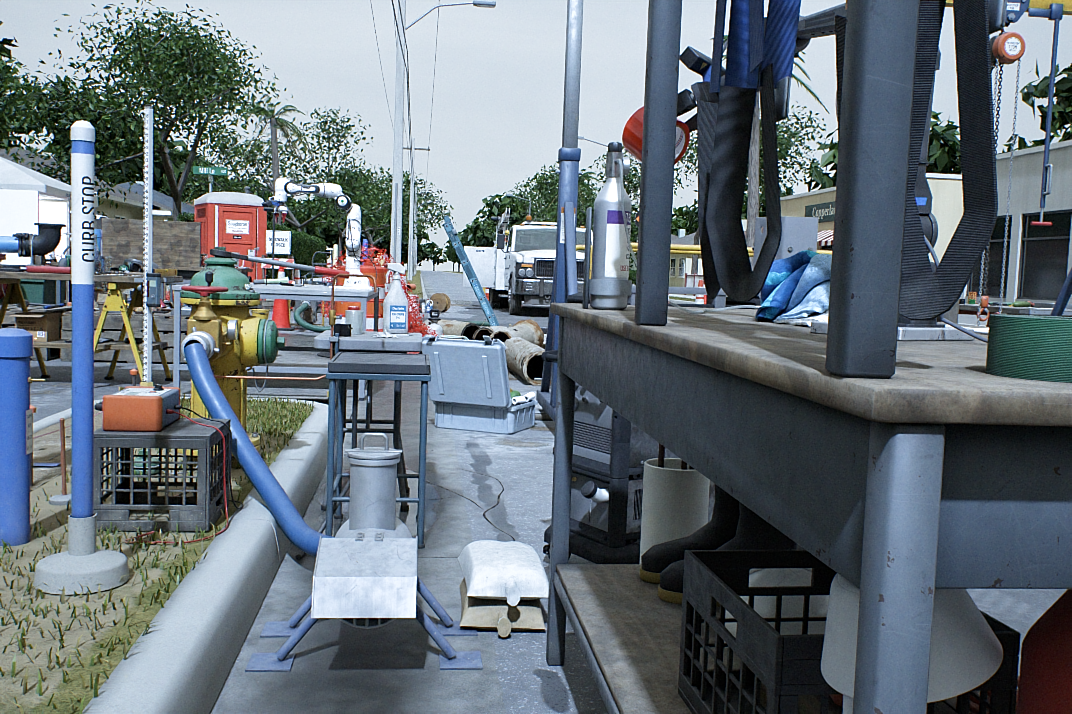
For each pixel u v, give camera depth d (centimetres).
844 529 79.6
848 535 78.8
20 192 1461.2
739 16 139.5
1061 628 107.3
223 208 1972.7
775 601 187.1
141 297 783.3
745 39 139.4
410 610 221.5
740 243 130.1
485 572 263.7
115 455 291.8
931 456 71.3
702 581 157.7
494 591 261.9
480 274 2439.5
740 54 139.5
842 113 76.0
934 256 128.8
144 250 510.7
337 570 223.6
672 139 141.9
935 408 70.0
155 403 295.5
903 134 73.3
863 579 74.9
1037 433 77.9
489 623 263.7
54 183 2088.6
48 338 736.9
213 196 1965.8
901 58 72.8
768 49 124.4
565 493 240.7
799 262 171.4
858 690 75.2
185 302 382.3
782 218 341.4
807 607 170.7
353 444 345.2
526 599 264.9
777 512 94.3
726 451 110.2
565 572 235.1
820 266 163.1
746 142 127.6
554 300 586.7
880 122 73.0
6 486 274.6
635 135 176.2
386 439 249.8
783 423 93.4
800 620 170.7
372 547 232.4
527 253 2174.2
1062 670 104.7
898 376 77.4
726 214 130.6
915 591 72.0
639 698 166.5
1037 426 77.9
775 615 170.5
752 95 126.0
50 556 247.2
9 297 771.2
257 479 326.7
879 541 72.5
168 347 932.6
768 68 122.5
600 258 202.0
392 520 249.4
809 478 86.9
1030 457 78.0
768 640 130.8
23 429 275.9
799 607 185.8
